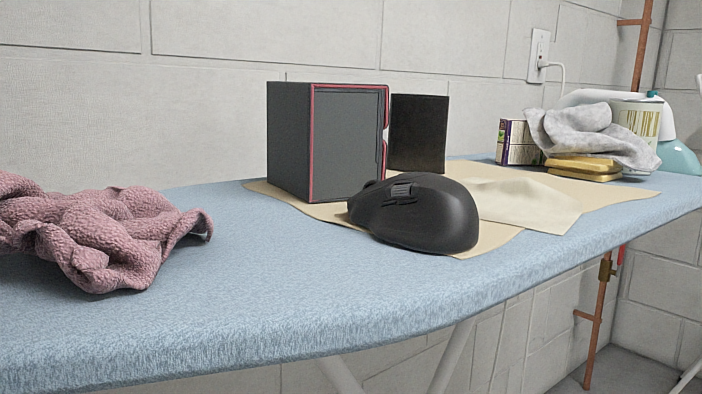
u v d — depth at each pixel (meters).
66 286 0.287
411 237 0.372
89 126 0.595
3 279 0.293
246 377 0.825
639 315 1.954
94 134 0.600
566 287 1.648
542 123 0.772
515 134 0.784
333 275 0.320
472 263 0.353
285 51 0.757
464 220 0.369
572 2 1.315
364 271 0.330
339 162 0.503
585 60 1.429
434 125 0.670
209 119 0.695
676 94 1.779
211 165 0.710
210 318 0.257
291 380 0.894
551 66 1.305
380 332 0.284
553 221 0.469
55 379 0.228
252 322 0.259
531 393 1.618
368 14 0.853
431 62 0.985
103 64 0.592
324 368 0.459
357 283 0.310
